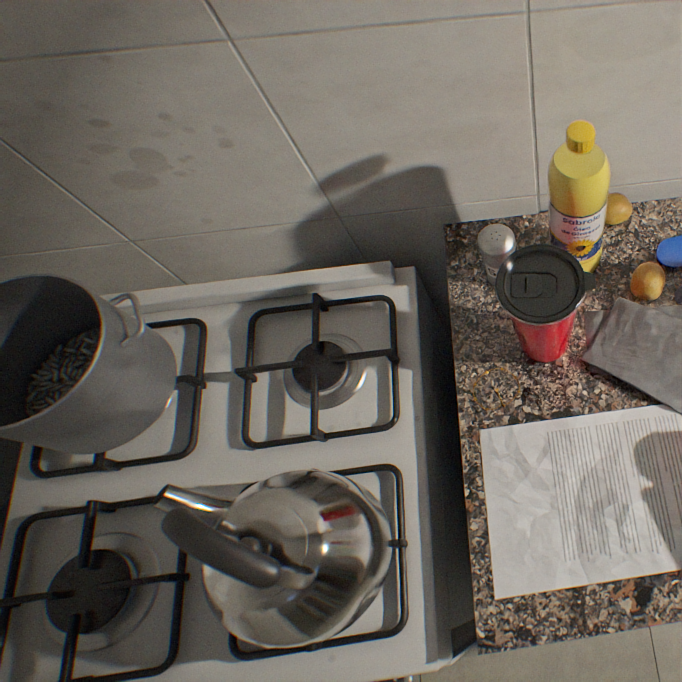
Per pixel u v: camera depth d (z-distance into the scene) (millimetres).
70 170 687
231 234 843
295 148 708
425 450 782
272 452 776
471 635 1035
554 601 673
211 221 810
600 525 705
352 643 679
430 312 974
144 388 707
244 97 628
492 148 758
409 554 730
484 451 737
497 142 749
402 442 784
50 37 537
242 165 720
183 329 842
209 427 788
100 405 658
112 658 682
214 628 696
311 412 755
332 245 905
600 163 640
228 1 530
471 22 585
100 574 693
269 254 903
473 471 728
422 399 809
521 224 868
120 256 852
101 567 696
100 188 721
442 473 882
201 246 859
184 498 589
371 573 633
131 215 775
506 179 820
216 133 668
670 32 631
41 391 751
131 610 698
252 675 678
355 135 702
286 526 573
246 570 483
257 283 838
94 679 660
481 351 790
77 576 692
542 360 766
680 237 845
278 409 799
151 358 719
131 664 680
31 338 737
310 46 584
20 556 712
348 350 829
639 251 853
